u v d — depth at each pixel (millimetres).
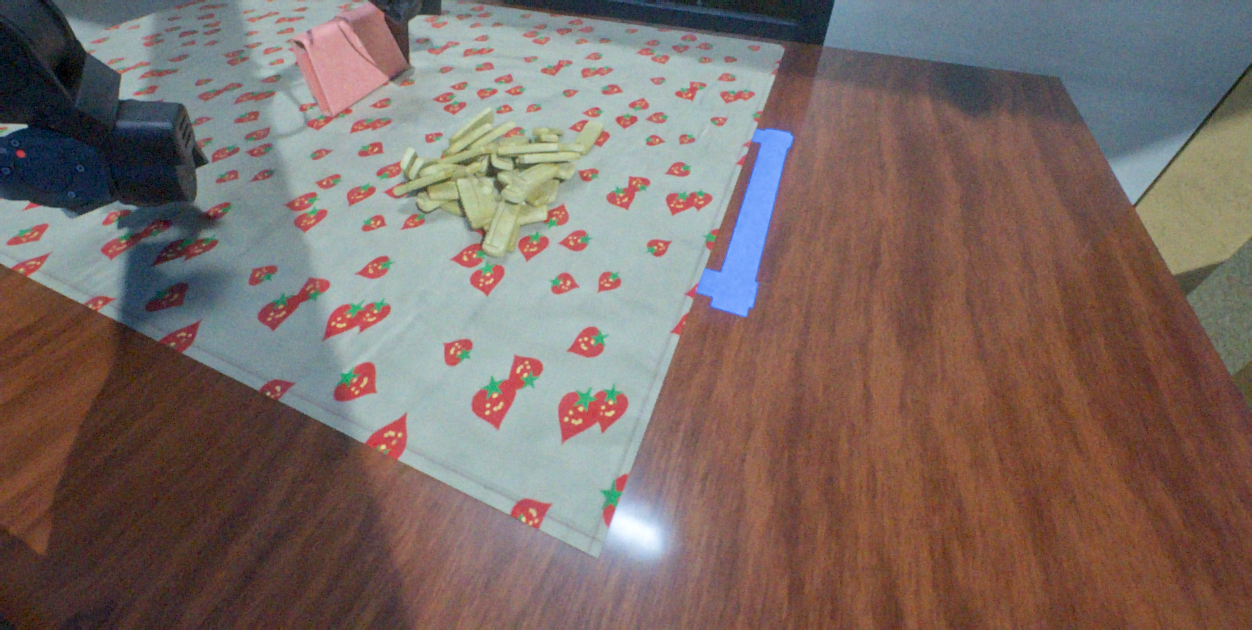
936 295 454
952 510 321
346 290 469
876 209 545
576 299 456
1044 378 390
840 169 602
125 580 301
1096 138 850
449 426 368
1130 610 281
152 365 413
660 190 575
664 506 326
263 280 481
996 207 544
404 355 415
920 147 634
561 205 558
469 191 523
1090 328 424
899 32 882
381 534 317
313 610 288
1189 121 786
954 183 577
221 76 825
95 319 450
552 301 455
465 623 282
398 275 482
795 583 294
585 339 423
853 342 418
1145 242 500
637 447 354
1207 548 303
